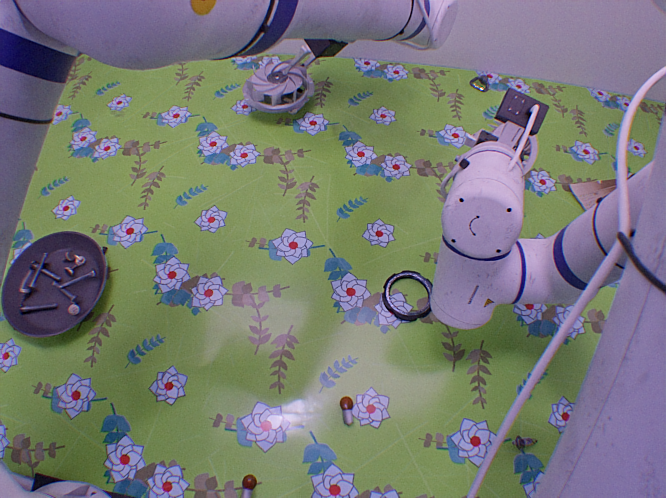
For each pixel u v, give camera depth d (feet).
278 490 2.099
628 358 0.618
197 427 2.251
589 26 3.292
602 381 0.687
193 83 3.685
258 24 1.049
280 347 2.500
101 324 2.535
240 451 2.196
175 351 2.468
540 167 3.261
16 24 0.926
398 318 2.602
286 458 2.185
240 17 0.976
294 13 1.132
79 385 2.334
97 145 3.300
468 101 3.627
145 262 2.765
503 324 2.593
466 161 1.881
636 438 0.592
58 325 2.495
